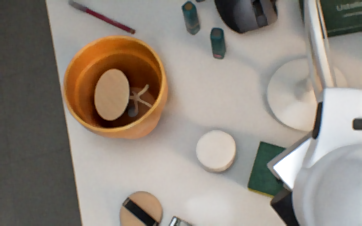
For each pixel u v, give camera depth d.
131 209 0.748
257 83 0.803
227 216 0.743
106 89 0.747
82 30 0.874
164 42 0.847
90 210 0.772
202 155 0.739
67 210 1.559
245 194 0.750
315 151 0.386
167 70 0.830
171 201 0.760
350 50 0.801
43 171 1.608
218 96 0.804
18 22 1.795
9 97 1.706
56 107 1.674
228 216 0.743
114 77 0.738
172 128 0.797
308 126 0.762
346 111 0.394
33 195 1.587
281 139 0.769
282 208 0.450
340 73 0.783
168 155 0.783
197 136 0.787
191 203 0.755
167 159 0.782
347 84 0.777
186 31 0.848
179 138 0.790
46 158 1.621
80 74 0.737
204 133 0.788
